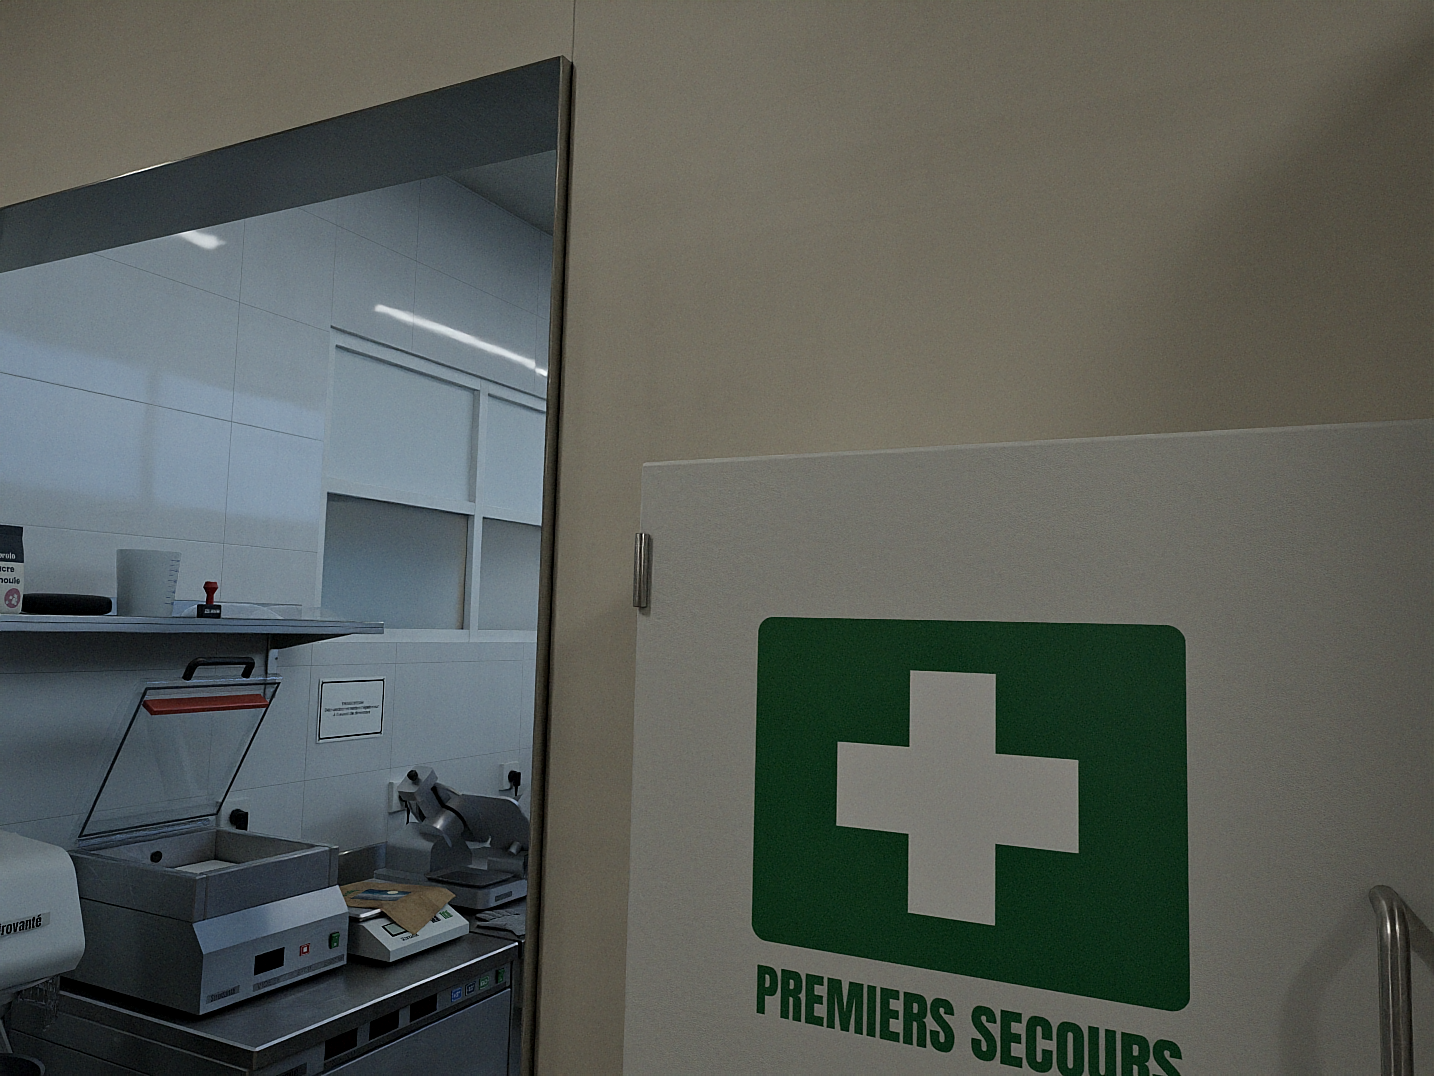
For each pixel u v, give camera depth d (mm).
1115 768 459
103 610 2097
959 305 644
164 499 2435
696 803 550
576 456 764
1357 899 415
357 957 2284
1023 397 621
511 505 3642
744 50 729
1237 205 578
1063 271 617
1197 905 440
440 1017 2228
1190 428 579
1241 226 576
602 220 772
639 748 568
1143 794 453
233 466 2600
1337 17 563
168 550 2442
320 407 2845
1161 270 593
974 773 486
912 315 657
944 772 492
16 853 1707
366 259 3002
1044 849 469
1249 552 443
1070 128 623
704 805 548
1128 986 449
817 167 696
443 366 3310
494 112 873
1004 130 641
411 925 2331
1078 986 458
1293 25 573
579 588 752
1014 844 475
